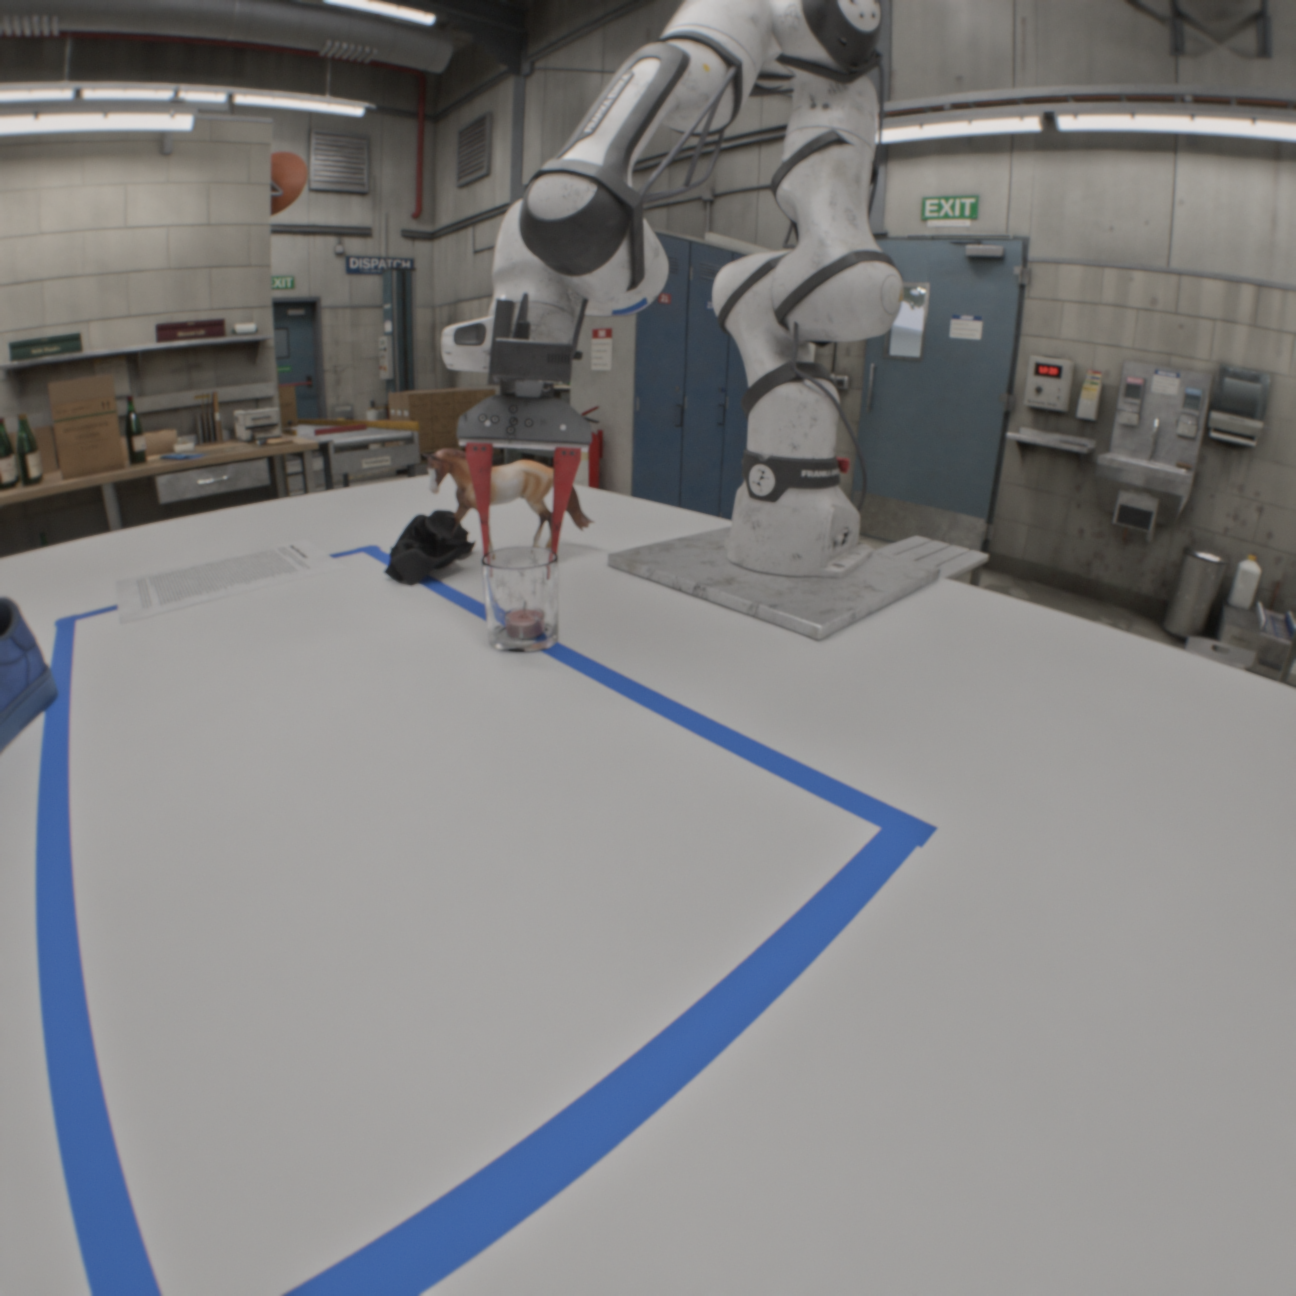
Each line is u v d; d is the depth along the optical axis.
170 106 1.983
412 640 0.599
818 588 0.736
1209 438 2.877
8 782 0.334
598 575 0.799
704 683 0.544
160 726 0.426
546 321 0.569
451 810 0.374
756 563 0.783
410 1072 0.216
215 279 2.772
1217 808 0.376
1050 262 3.216
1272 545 2.758
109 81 4.305
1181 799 0.389
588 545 0.925
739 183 4.524
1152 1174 0.166
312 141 6.198
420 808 0.373
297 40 3.899
